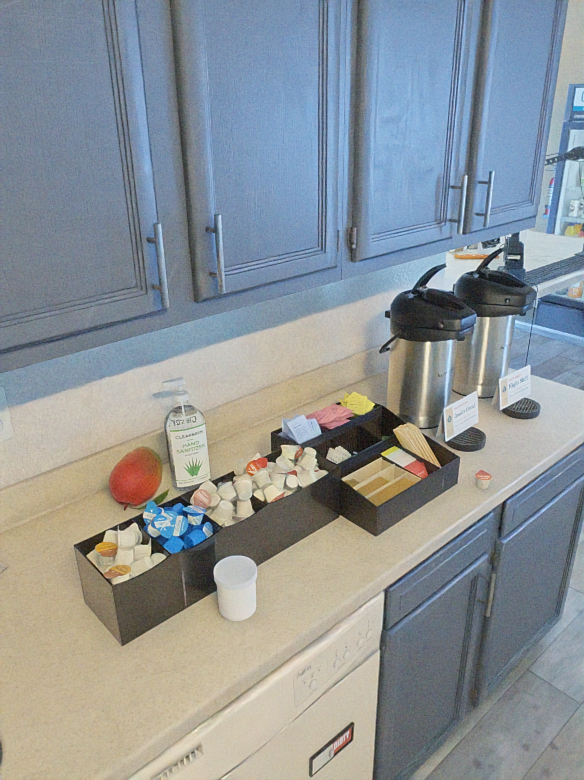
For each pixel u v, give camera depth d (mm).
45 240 900
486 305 1723
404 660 1410
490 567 1609
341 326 1870
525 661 2117
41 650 1034
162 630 1068
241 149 1073
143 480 1350
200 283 1092
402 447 1460
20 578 1189
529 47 1536
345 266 1352
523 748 1837
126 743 882
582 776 1759
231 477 1278
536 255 3677
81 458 1411
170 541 1080
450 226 1527
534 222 1832
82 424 1390
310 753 1201
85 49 858
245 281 1155
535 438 1635
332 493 1300
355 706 1266
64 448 1379
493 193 1625
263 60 1049
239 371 1653
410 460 1433
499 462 1533
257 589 1153
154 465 1379
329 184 1221
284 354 1746
